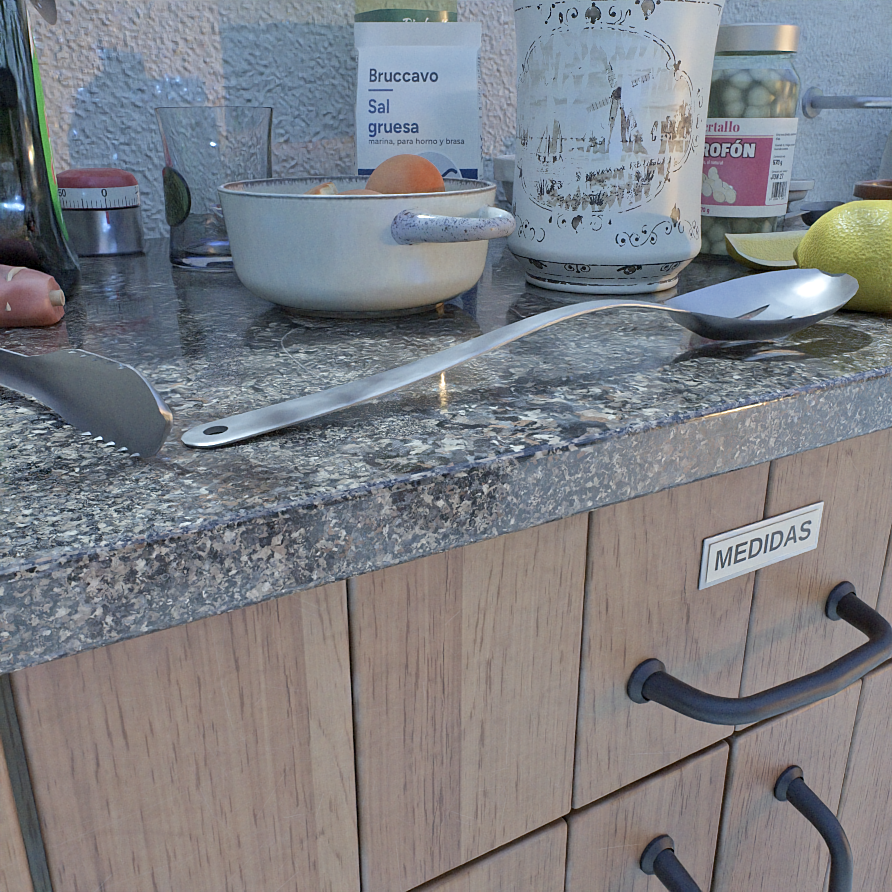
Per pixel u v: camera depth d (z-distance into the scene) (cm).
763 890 49.1
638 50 47.2
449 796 33.7
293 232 42.9
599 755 37.7
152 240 76.1
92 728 25.2
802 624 43.0
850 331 43.9
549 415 31.6
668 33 47.1
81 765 25.4
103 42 71.6
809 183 100.4
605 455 30.3
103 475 26.4
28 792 26.8
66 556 21.8
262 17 77.3
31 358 31.2
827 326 44.9
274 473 26.5
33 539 22.4
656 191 50.0
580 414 31.7
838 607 43.2
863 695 48.4
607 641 35.8
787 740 45.5
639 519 34.6
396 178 48.7
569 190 50.4
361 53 66.6
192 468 26.9
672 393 34.1
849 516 42.3
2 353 33.5
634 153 49.1
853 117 120.4
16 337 42.8
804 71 113.0
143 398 27.1
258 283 45.7
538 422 30.9
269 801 29.3
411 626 30.2
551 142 50.4
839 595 43.2
